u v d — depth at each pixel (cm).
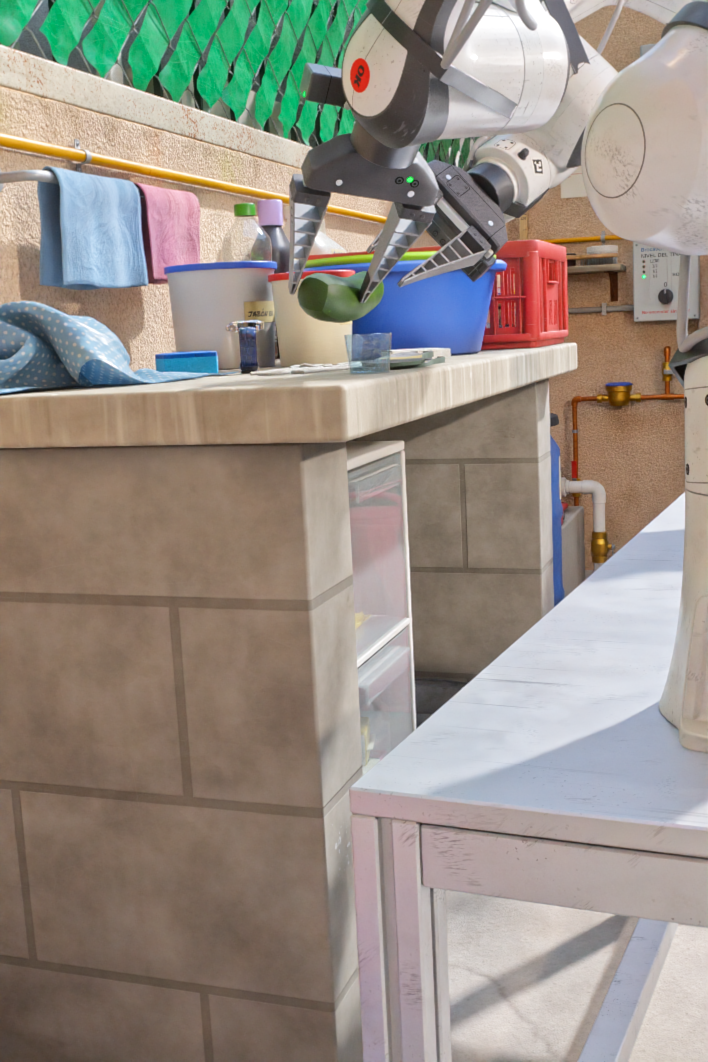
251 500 111.6
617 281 394.0
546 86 91.1
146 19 186.5
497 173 135.3
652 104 62.4
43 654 122.0
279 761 115.4
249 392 107.7
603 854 61.9
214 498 112.8
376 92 86.1
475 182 135.3
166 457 113.7
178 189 191.3
